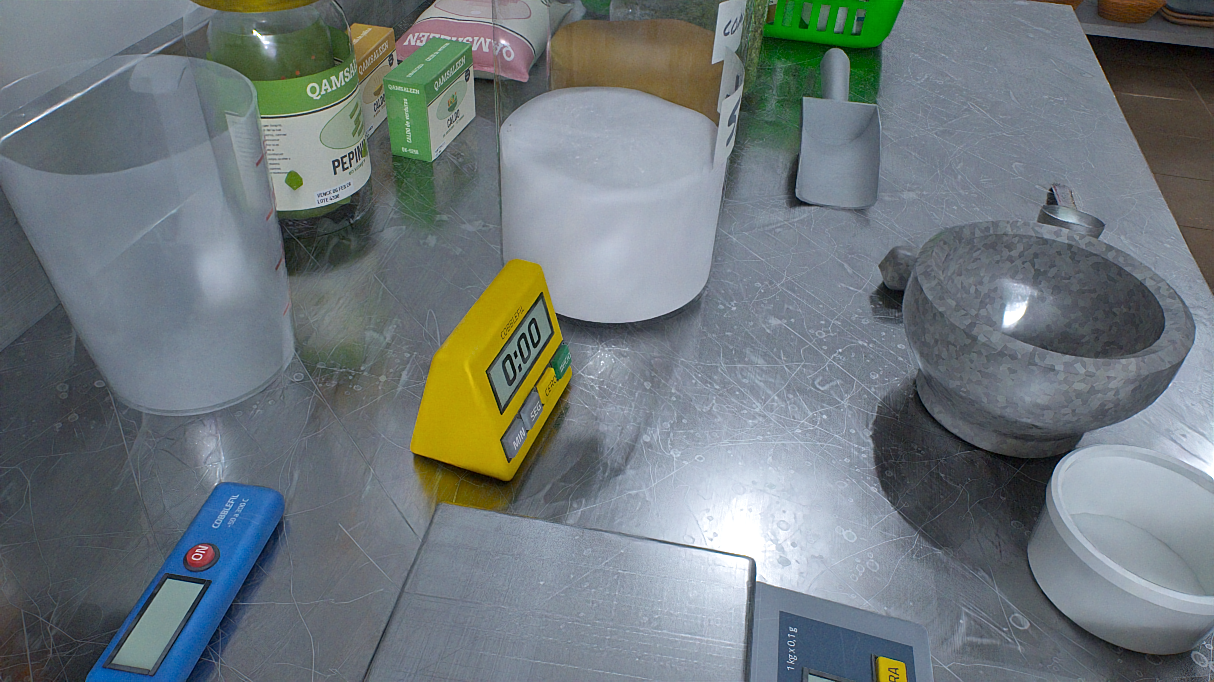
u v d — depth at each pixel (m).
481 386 0.399
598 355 0.511
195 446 0.442
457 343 0.399
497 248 0.590
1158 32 3.007
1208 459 0.471
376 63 0.692
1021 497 0.443
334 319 0.524
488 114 0.742
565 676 0.309
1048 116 0.791
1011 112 0.794
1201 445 0.479
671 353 0.515
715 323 0.539
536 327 0.446
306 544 0.400
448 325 0.525
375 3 0.836
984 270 0.502
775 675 0.336
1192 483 0.403
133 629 0.347
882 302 0.564
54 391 0.467
